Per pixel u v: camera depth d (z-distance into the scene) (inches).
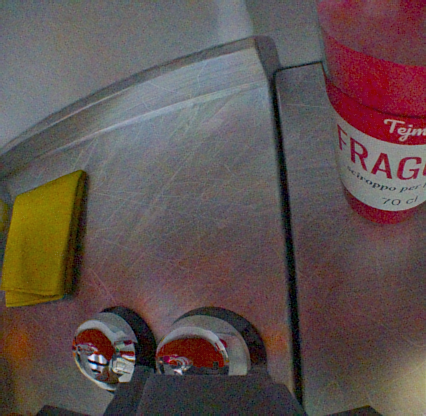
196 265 9.48
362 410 3.20
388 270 7.85
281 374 7.45
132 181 11.73
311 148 10.10
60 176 13.56
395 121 4.25
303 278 8.44
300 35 10.68
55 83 11.30
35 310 10.63
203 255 9.56
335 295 8.00
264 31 10.51
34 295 10.54
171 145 11.91
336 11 4.13
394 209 7.05
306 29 10.40
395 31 3.63
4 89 10.59
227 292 8.85
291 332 8.03
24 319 10.63
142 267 9.98
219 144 11.22
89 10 8.38
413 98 3.77
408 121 4.14
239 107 11.75
